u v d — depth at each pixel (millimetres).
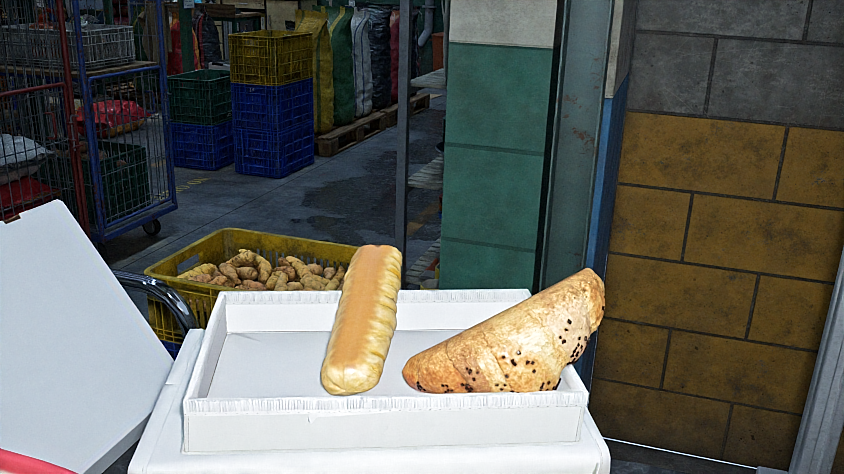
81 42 3013
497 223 1503
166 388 553
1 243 718
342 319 568
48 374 696
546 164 1477
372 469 483
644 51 1871
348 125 5893
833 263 1884
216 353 587
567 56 1417
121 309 806
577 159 1474
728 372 2065
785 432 2066
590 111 1436
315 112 5463
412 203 4467
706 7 1793
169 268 1769
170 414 523
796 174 1847
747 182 1891
